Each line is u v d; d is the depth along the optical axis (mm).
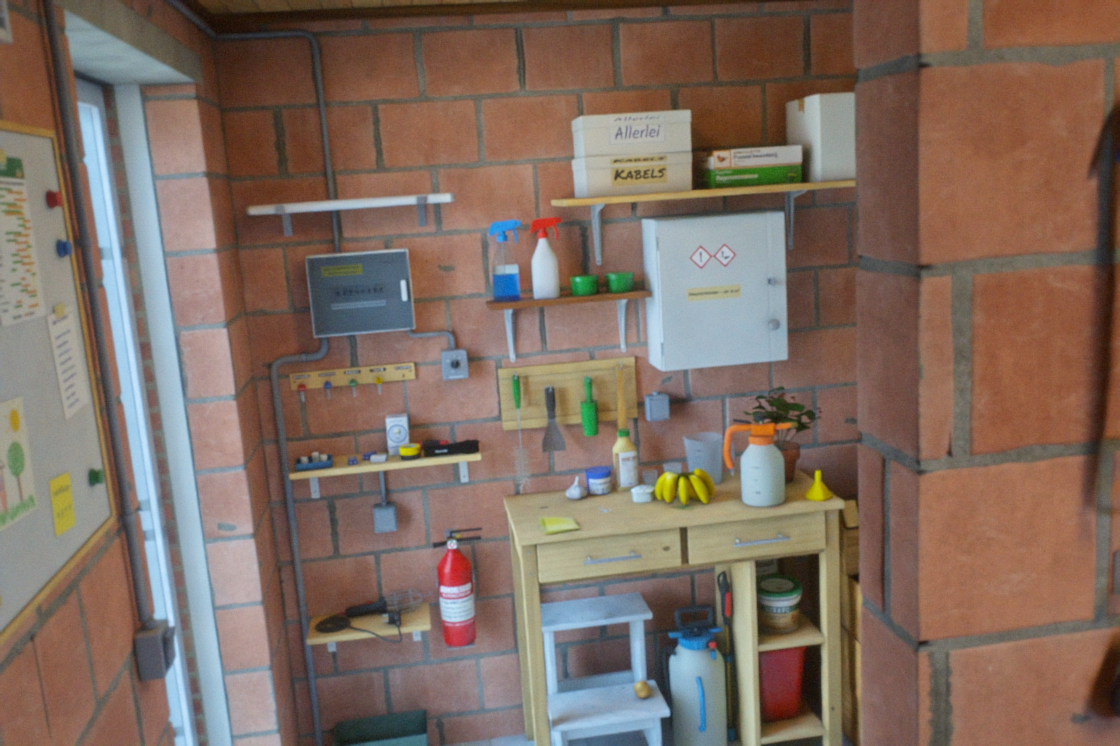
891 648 1108
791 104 3066
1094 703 1092
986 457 1021
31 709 1218
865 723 1197
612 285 3051
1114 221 995
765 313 3042
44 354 1341
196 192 2601
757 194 3168
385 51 2924
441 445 3013
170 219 2604
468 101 2984
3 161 1260
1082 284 1000
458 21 2939
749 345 3053
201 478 2733
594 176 2843
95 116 2477
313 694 3213
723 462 3312
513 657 3321
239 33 2836
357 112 2942
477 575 3253
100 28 1771
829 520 2966
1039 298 995
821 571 3027
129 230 2594
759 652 3087
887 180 1017
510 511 3052
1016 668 1069
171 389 2678
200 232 2620
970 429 1012
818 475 2970
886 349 1055
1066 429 1027
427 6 2904
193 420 2703
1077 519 1048
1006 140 962
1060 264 995
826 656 3051
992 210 972
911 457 1026
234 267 2867
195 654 2821
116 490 1619
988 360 999
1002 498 1030
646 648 3389
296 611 3180
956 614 1046
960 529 1028
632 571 2891
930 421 1001
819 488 2965
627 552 2878
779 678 3125
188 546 2760
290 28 2873
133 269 2616
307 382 3045
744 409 3290
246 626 2827
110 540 1577
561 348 3161
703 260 2983
